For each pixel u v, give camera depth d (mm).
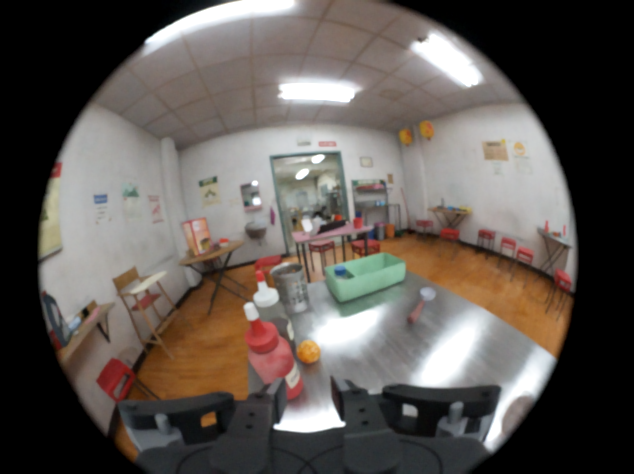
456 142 1754
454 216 2502
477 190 1757
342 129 2907
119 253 929
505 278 1073
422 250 2584
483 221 1815
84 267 419
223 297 2113
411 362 228
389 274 477
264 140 2656
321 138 2891
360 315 397
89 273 478
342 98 1747
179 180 2383
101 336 452
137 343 894
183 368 920
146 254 1415
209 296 2186
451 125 1638
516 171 748
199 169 2500
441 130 1937
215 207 2830
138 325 1008
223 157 2563
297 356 305
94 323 322
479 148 1321
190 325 1513
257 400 55
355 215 3441
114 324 669
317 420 167
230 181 2757
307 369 270
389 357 256
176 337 1296
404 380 199
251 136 2563
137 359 790
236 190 2843
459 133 1572
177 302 1918
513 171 814
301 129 2739
